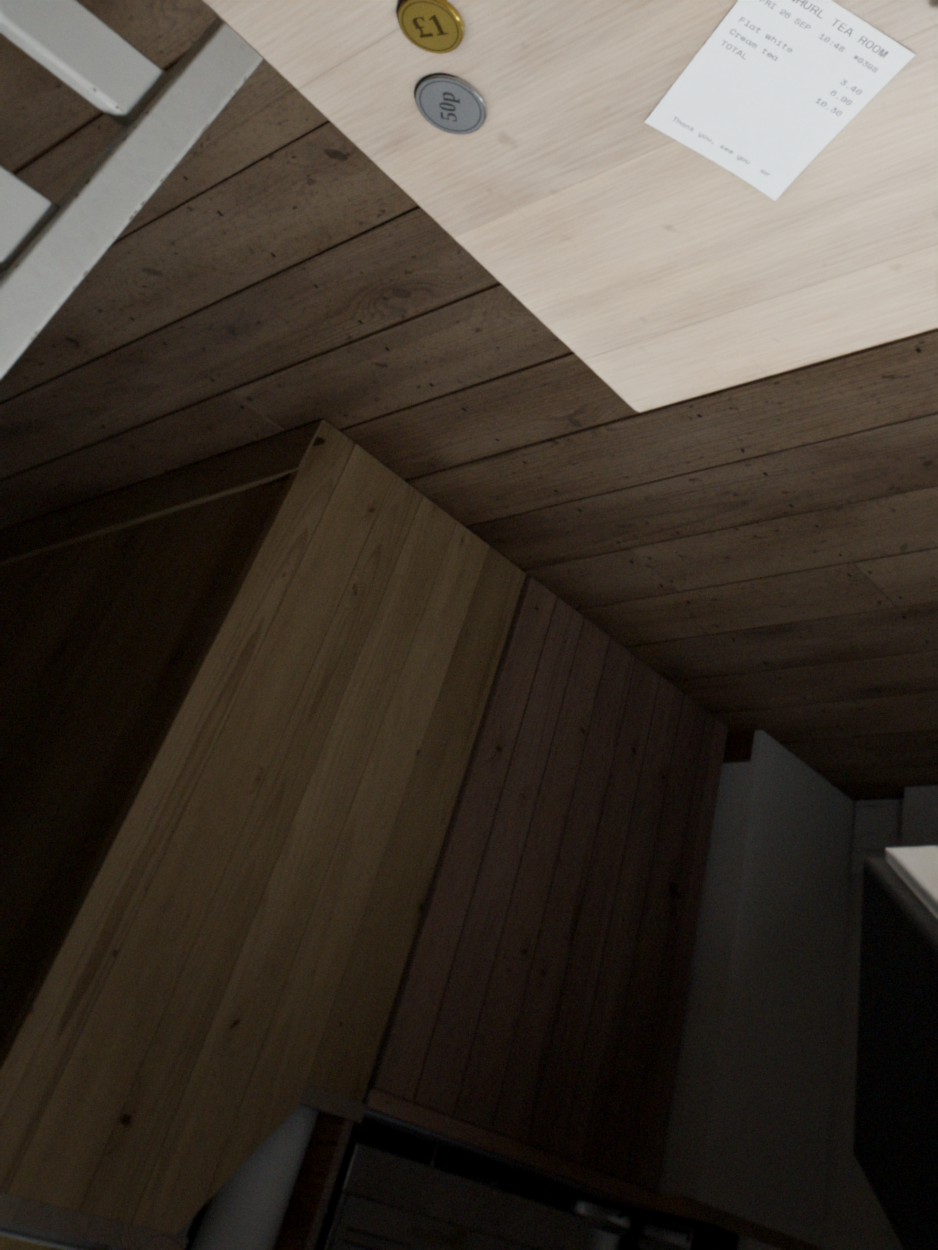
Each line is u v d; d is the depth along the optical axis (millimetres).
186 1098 1527
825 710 2546
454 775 2037
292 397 2019
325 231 1670
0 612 2385
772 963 2460
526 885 2092
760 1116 2286
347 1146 1740
